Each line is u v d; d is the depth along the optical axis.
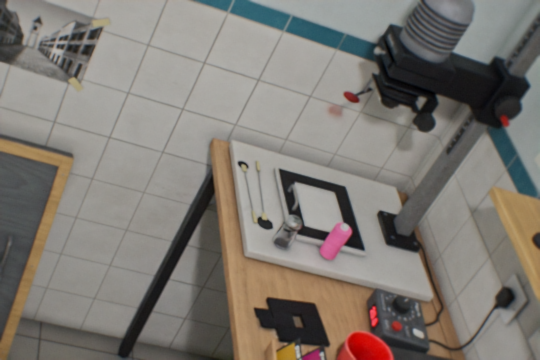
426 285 2.285
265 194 2.298
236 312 1.974
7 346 2.661
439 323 2.241
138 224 2.659
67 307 2.857
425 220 2.496
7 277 2.570
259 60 2.333
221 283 2.845
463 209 2.339
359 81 2.400
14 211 2.482
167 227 2.676
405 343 2.049
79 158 2.487
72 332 2.907
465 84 2.071
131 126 2.433
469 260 2.259
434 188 2.280
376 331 2.068
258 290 2.057
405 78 2.007
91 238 2.679
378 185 2.549
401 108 2.468
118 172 2.529
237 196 2.267
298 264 2.150
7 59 2.269
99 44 2.265
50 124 2.407
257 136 2.489
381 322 2.061
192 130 2.458
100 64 2.302
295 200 2.298
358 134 2.513
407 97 2.069
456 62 2.054
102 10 2.206
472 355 2.152
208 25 2.256
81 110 2.387
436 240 2.420
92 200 2.586
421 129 2.068
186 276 2.812
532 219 1.863
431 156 2.551
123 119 2.416
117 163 2.509
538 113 2.155
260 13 2.246
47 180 2.458
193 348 3.032
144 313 2.784
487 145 2.310
